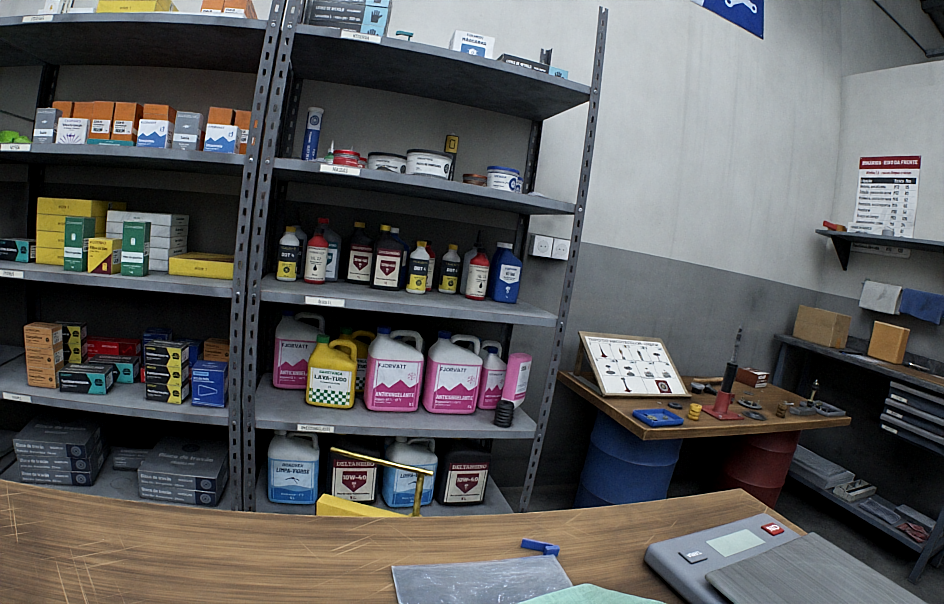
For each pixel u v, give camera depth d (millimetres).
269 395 1561
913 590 1317
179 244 1499
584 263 2034
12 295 1468
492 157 1839
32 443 1273
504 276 1723
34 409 1539
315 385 1524
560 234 1978
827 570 277
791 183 2263
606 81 1882
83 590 219
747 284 2309
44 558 231
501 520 395
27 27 951
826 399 2368
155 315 1647
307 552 314
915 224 1843
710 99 2026
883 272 2047
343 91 1648
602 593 294
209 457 1584
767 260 2317
